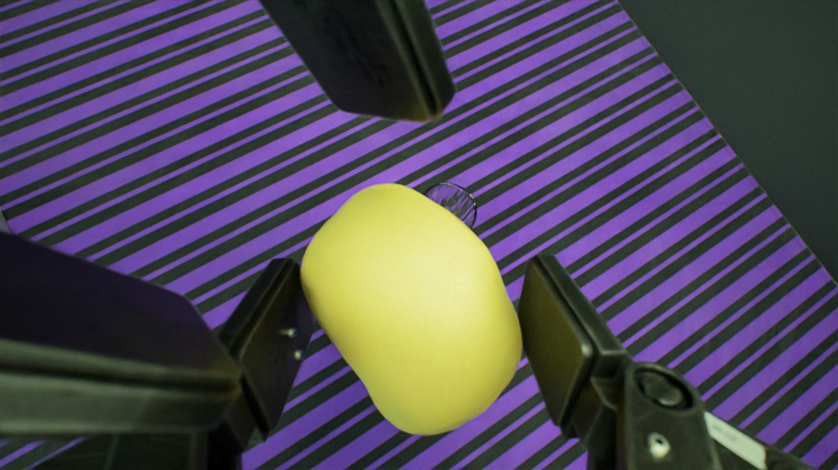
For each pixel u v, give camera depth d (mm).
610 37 512
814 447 416
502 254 430
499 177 451
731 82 451
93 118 419
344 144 441
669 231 457
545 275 86
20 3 440
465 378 82
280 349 82
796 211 461
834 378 436
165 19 454
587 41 507
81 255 386
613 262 441
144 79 435
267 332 75
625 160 473
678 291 441
